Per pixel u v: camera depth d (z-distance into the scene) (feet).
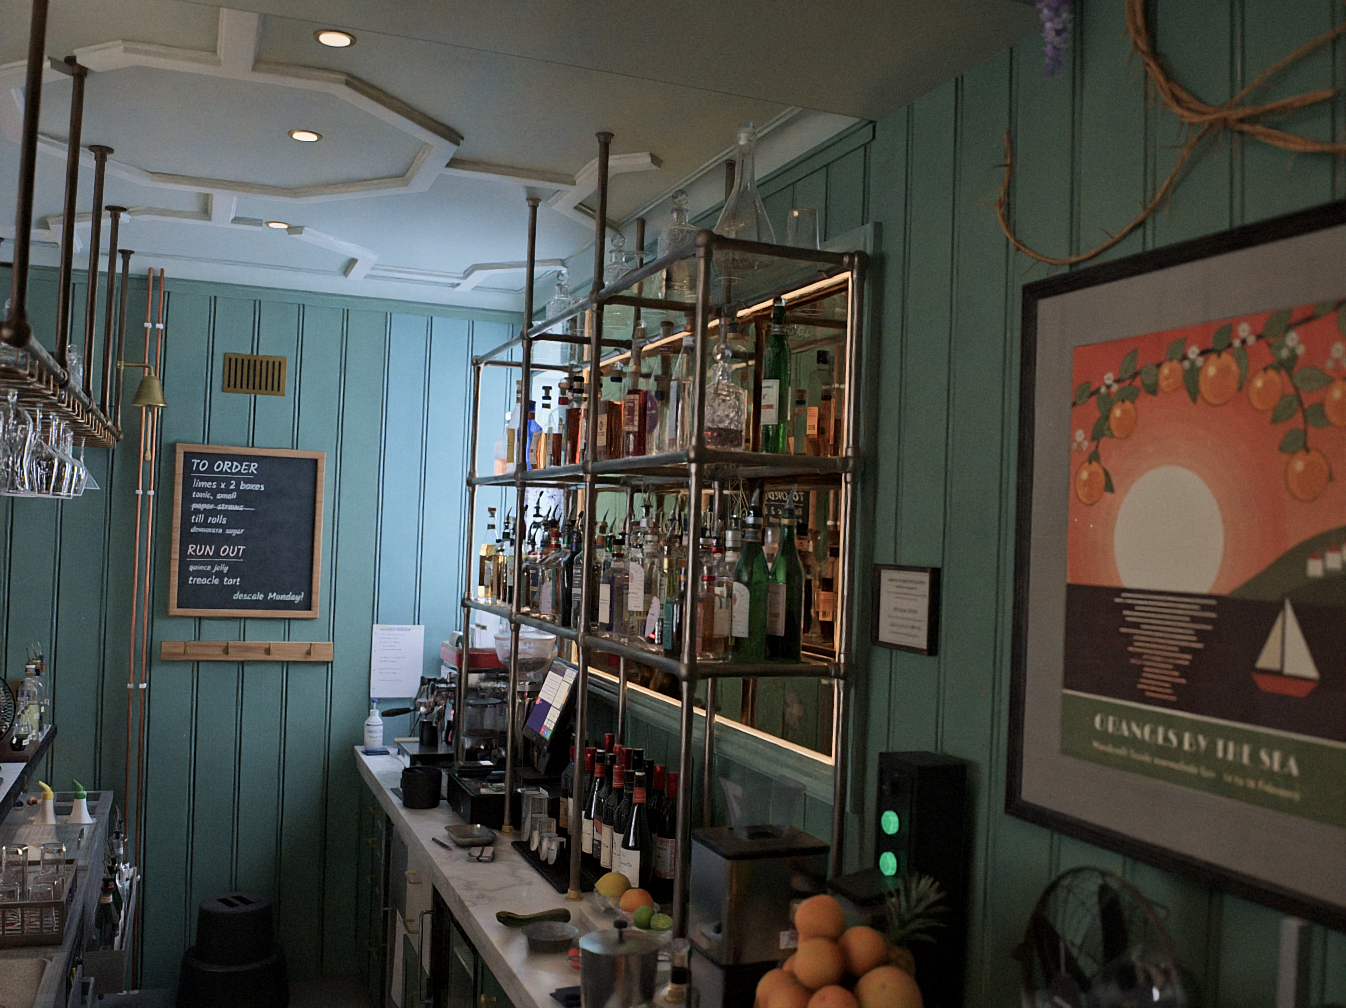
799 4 6.779
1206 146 5.746
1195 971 5.576
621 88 9.019
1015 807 6.776
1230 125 5.470
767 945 7.157
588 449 10.012
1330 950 4.903
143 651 15.352
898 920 6.223
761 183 10.302
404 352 16.675
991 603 7.187
